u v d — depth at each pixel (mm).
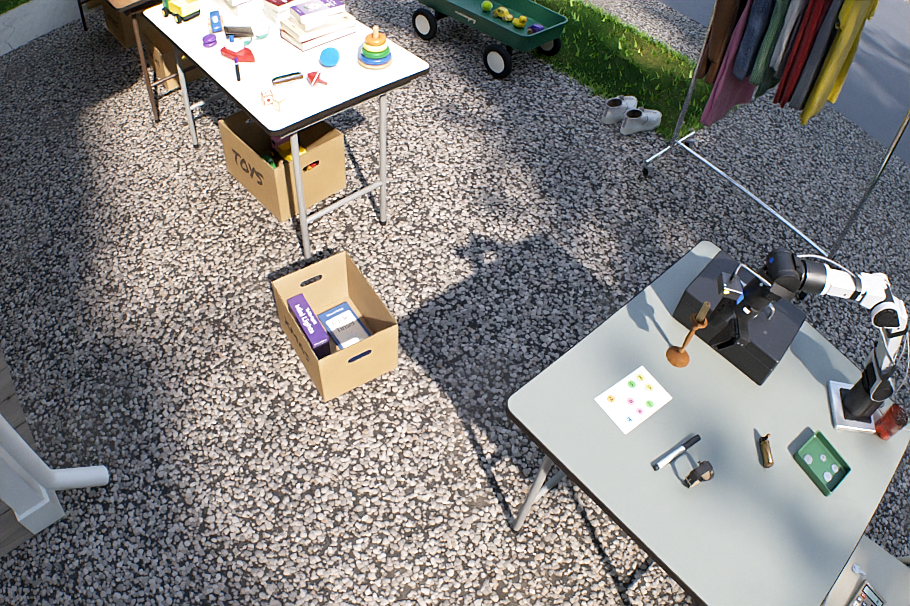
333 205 2335
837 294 1039
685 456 1247
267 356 2192
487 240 2588
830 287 1032
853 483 1204
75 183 2717
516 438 2051
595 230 2668
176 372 2125
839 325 2428
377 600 1701
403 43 3571
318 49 2093
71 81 3307
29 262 2399
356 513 1865
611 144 3063
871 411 1275
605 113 3132
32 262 2400
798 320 1362
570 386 1343
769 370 1313
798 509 1169
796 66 1972
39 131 2987
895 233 2868
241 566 1729
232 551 1755
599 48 3707
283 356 2194
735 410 1320
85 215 2585
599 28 3896
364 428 2046
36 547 1669
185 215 2602
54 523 1731
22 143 2924
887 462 1236
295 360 2189
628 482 1209
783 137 3298
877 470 1223
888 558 1343
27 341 2151
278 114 1838
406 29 3689
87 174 2760
